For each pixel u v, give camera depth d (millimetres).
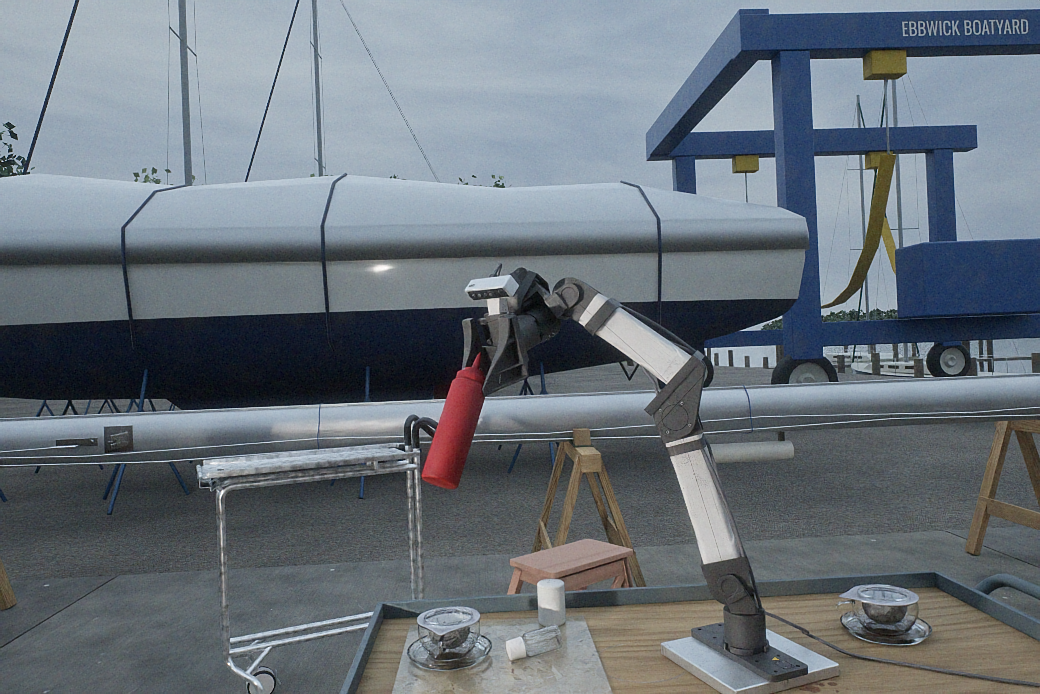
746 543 4778
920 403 3897
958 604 1367
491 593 3996
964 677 1078
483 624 1359
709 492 1141
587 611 1409
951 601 1384
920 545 4574
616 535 3911
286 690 2926
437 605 1417
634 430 3835
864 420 3864
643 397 3852
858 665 1131
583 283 1183
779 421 3869
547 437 3822
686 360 1140
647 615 1375
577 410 3812
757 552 4565
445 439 1062
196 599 4097
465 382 1097
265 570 4608
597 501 4206
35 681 3106
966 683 1059
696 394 1125
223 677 3070
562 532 3476
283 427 3735
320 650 3313
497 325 1150
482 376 1112
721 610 1386
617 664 1169
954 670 1101
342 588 4187
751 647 1118
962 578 3930
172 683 3033
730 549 1125
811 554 4477
